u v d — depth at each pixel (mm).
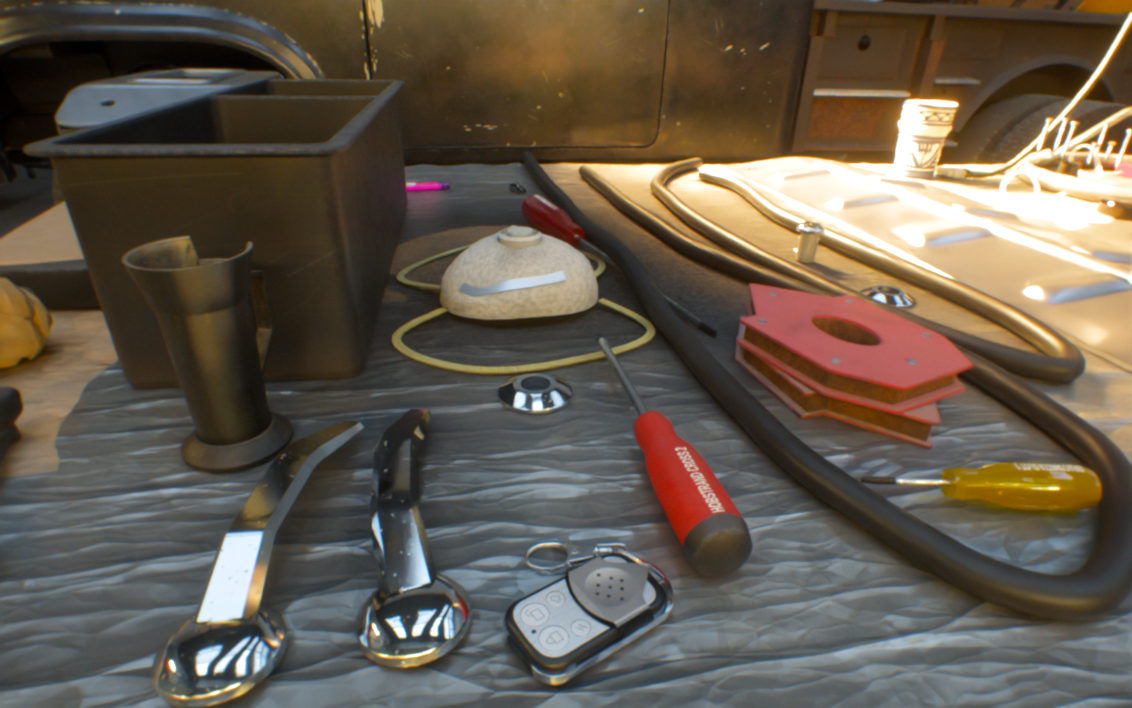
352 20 2007
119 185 326
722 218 759
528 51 2155
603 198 833
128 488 301
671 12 2197
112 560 260
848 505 289
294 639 230
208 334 286
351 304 382
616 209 781
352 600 247
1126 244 722
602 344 415
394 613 225
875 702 215
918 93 2732
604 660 227
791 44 2333
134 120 402
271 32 1967
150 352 369
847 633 240
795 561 272
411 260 595
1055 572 270
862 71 2697
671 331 442
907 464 336
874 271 609
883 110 2809
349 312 382
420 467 322
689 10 2206
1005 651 234
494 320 481
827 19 2524
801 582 262
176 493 298
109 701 207
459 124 2224
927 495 314
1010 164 1026
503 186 878
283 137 552
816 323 422
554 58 2183
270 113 541
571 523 290
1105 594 240
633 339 459
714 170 1022
